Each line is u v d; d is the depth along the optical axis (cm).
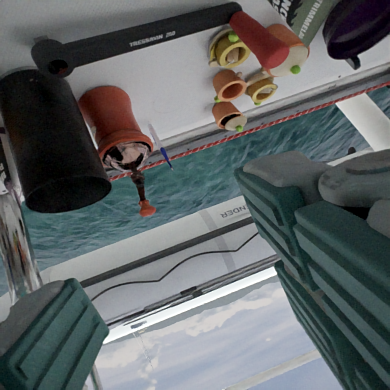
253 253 160.6
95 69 46.5
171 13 42.6
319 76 71.5
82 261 159.4
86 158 37.8
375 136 100.8
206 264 155.7
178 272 154.1
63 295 6.6
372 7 55.5
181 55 50.2
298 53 48.8
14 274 62.1
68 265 160.1
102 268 153.6
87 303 7.2
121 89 51.7
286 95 74.0
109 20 40.2
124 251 158.3
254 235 155.4
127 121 48.5
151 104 58.7
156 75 52.3
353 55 60.2
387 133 98.9
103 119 48.0
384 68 82.5
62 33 39.5
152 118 62.8
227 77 55.9
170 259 153.7
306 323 6.1
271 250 163.7
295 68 49.8
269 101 73.7
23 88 40.1
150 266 152.7
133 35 39.5
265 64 41.2
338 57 58.9
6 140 46.0
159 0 40.2
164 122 65.6
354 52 60.1
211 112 68.7
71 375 5.9
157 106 59.9
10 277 62.1
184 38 47.3
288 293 6.6
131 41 40.0
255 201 5.3
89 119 49.7
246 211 161.1
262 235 6.4
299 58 49.3
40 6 35.6
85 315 6.9
